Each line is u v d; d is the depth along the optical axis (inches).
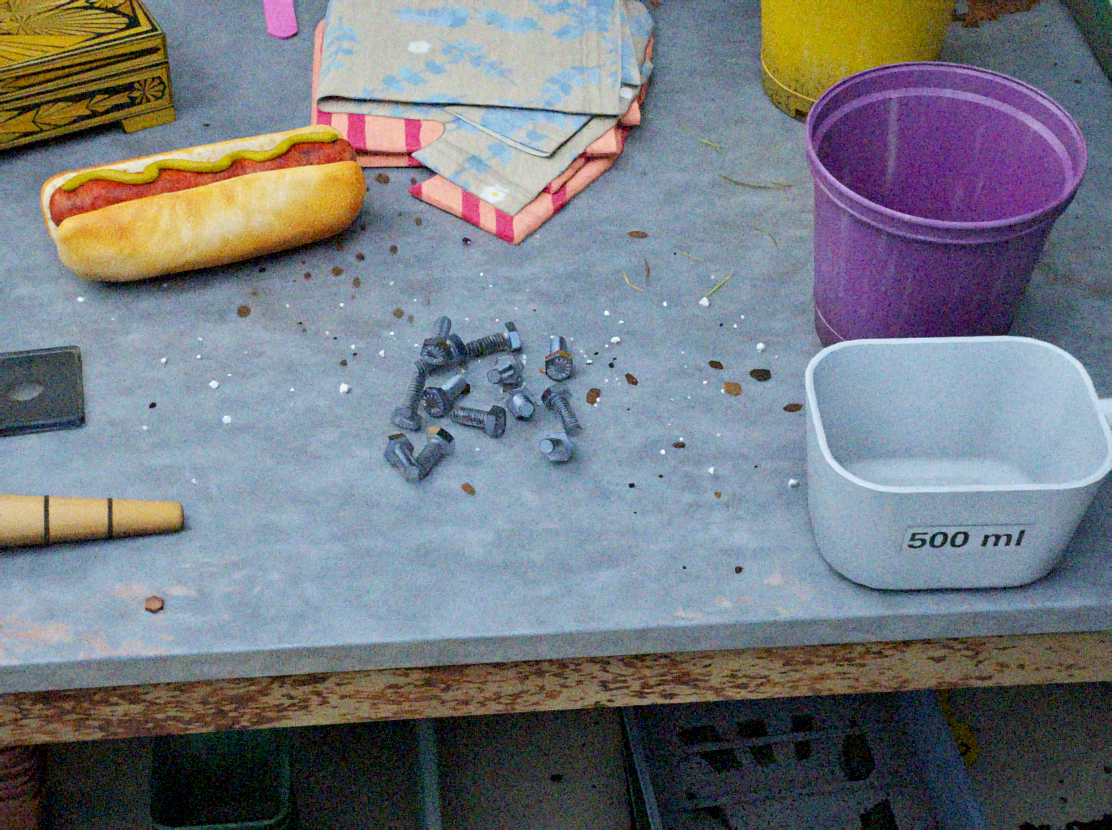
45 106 40.57
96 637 32.18
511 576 33.31
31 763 55.09
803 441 35.79
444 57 42.26
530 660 33.26
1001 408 34.48
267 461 35.10
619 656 33.40
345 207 38.49
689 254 39.51
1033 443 34.50
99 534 33.36
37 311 37.79
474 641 32.44
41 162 41.08
